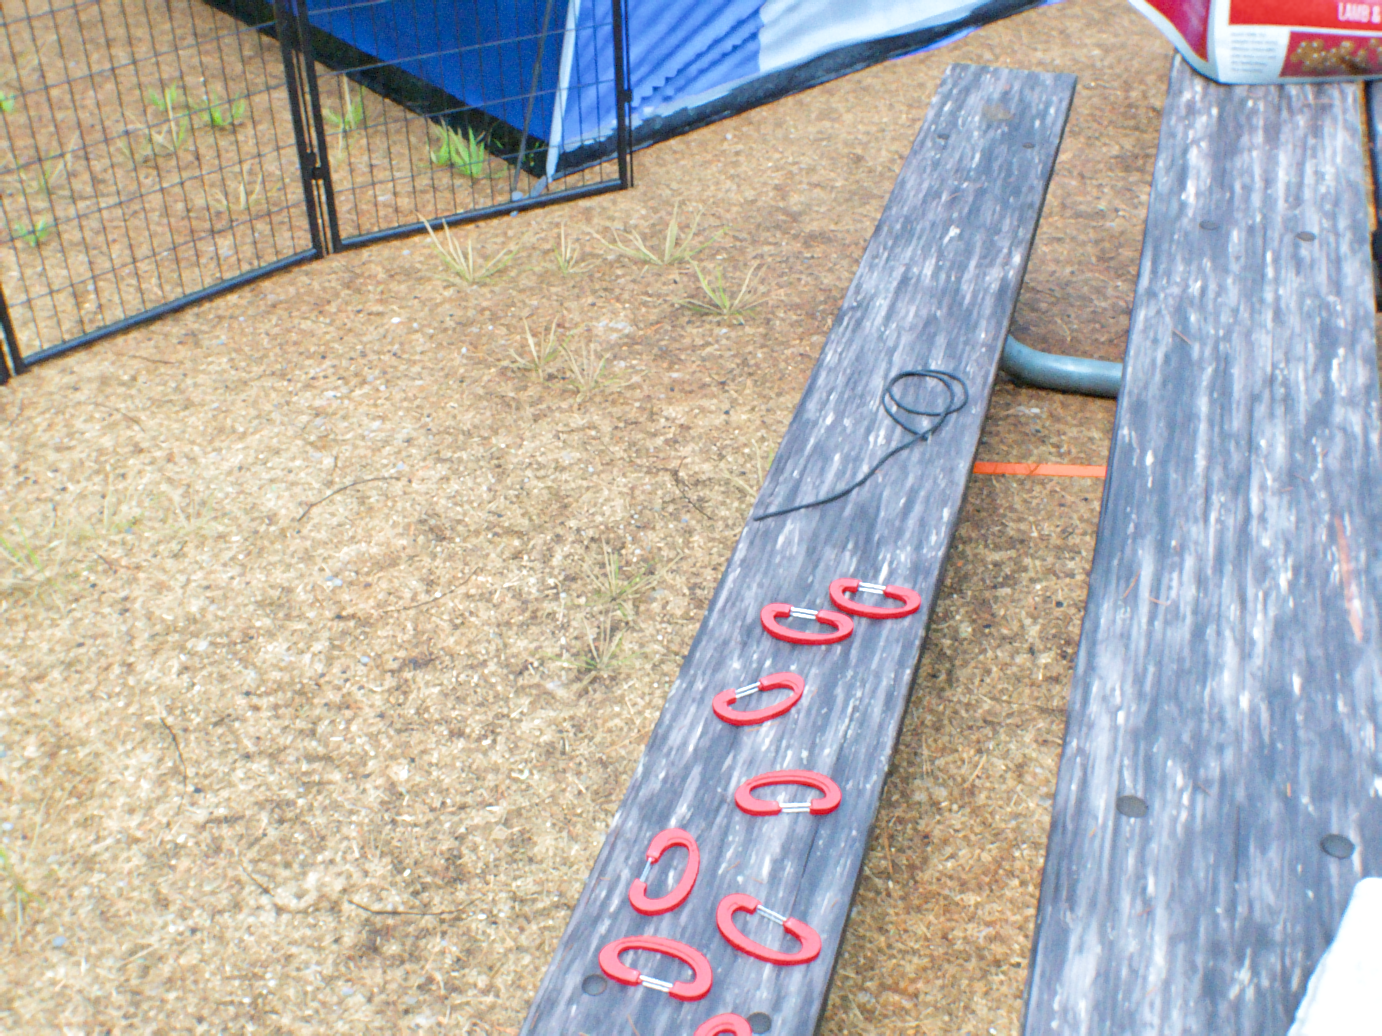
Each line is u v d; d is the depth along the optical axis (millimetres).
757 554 1859
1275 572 1314
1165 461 1441
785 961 1399
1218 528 1361
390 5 4069
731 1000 1375
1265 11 2057
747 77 3961
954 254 2430
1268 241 1768
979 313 2290
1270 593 1293
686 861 1497
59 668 2392
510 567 2571
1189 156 1942
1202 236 1778
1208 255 1744
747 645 1735
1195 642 1248
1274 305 1658
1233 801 1117
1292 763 1145
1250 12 2061
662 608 2487
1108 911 1042
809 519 1911
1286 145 1963
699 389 2981
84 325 3191
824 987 1387
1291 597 1289
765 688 1673
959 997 1916
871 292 2340
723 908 1442
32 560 2598
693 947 1419
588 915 1449
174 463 2807
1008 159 2692
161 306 3193
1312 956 1013
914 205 2561
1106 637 1254
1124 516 1377
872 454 2017
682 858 1500
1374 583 1304
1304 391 1528
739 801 1543
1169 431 1478
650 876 1483
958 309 2300
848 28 4149
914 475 1979
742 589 1810
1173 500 1394
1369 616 1270
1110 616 1274
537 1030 1354
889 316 2285
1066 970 1006
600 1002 1375
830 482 1970
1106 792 1124
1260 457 1443
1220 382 1542
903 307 2305
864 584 1798
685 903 1458
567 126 3684
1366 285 1689
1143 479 1419
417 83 3997
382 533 2645
